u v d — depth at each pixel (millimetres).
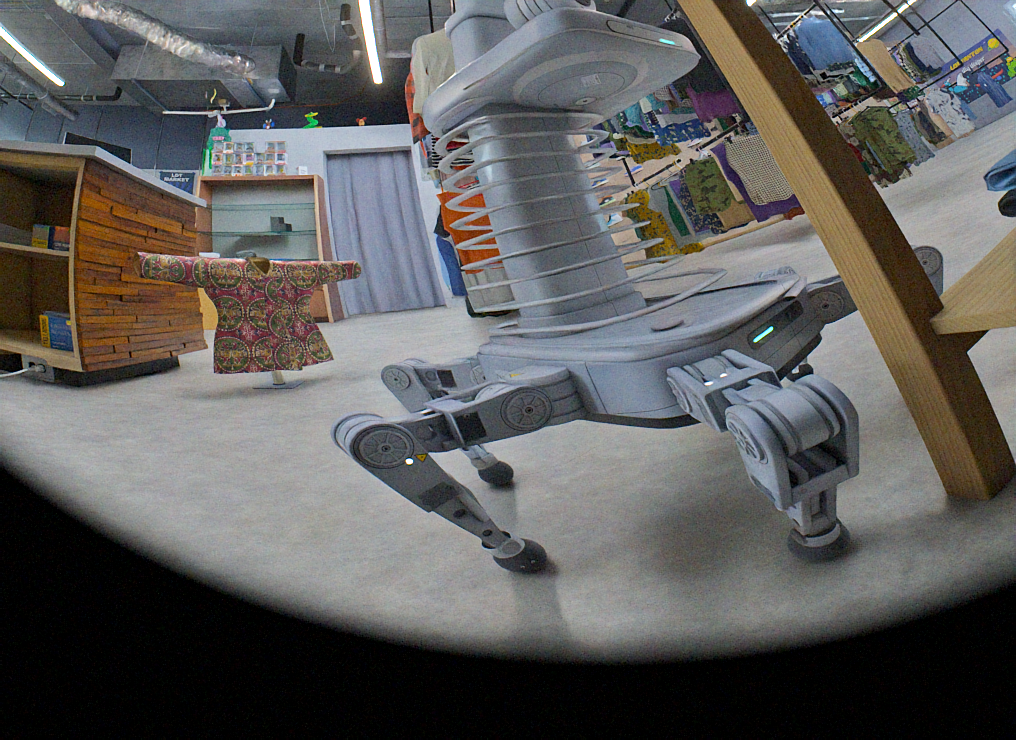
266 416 431
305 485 189
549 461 323
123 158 1136
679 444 334
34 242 551
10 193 668
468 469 299
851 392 359
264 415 434
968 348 188
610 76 623
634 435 388
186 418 314
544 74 580
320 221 3392
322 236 3289
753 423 135
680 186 2751
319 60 5459
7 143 612
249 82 3982
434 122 661
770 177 2338
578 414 260
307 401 575
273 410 475
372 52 3735
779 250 2417
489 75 592
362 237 3865
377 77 4120
